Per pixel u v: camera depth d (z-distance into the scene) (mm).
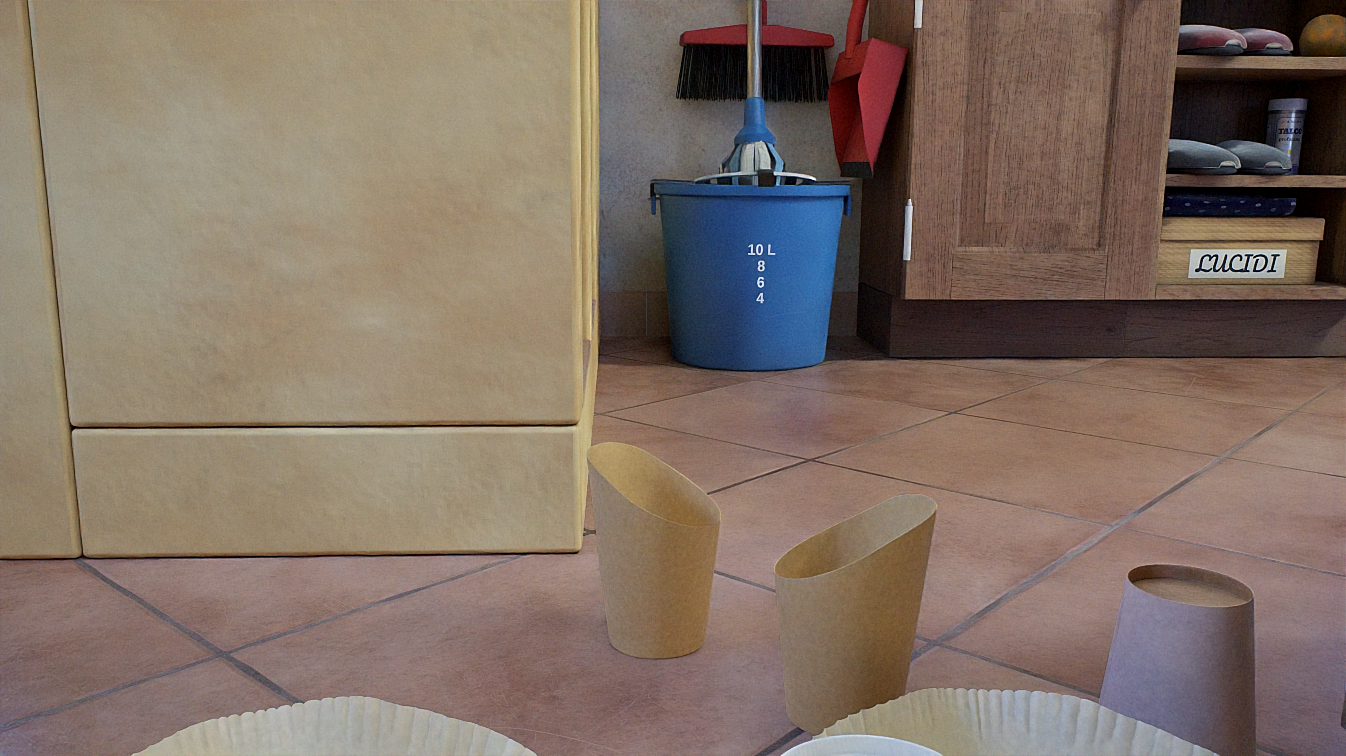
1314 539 856
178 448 778
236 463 783
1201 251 1687
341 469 788
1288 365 1658
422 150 748
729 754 532
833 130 1811
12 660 628
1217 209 1706
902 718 505
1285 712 577
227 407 775
